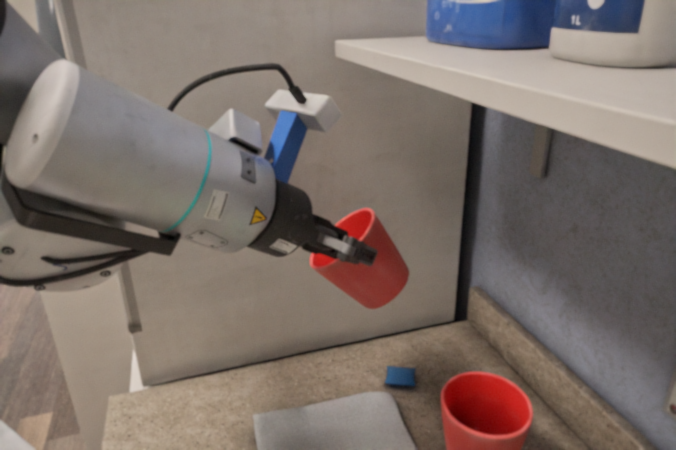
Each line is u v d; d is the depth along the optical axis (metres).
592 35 0.383
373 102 0.750
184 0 0.627
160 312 0.774
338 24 0.693
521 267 0.789
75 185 0.368
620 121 0.250
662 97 0.273
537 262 0.750
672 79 0.325
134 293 0.750
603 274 0.631
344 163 0.773
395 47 0.558
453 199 0.857
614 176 0.593
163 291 0.762
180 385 0.796
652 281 0.564
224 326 0.816
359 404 0.712
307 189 0.770
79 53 0.615
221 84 0.677
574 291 0.684
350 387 0.784
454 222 0.875
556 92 0.293
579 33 0.395
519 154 0.755
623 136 0.250
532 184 0.736
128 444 0.693
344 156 0.768
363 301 0.656
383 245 0.632
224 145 0.444
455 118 0.801
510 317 0.823
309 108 0.481
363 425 0.687
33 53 0.426
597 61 0.383
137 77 0.644
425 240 0.871
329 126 0.484
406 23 0.721
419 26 0.728
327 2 0.678
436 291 0.921
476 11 0.507
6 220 0.398
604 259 0.626
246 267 0.789
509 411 0.652
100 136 0.360
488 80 0.350
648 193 0.553
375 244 0.621
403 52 0.509
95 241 0.413
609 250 0.616
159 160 0.390
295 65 0.696
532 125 0.718
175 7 0.627
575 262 0.674
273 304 0.828
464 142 0.822
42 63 0.436
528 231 0.760
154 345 0.792
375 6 0.699
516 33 0.492
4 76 0.408
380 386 0.785
